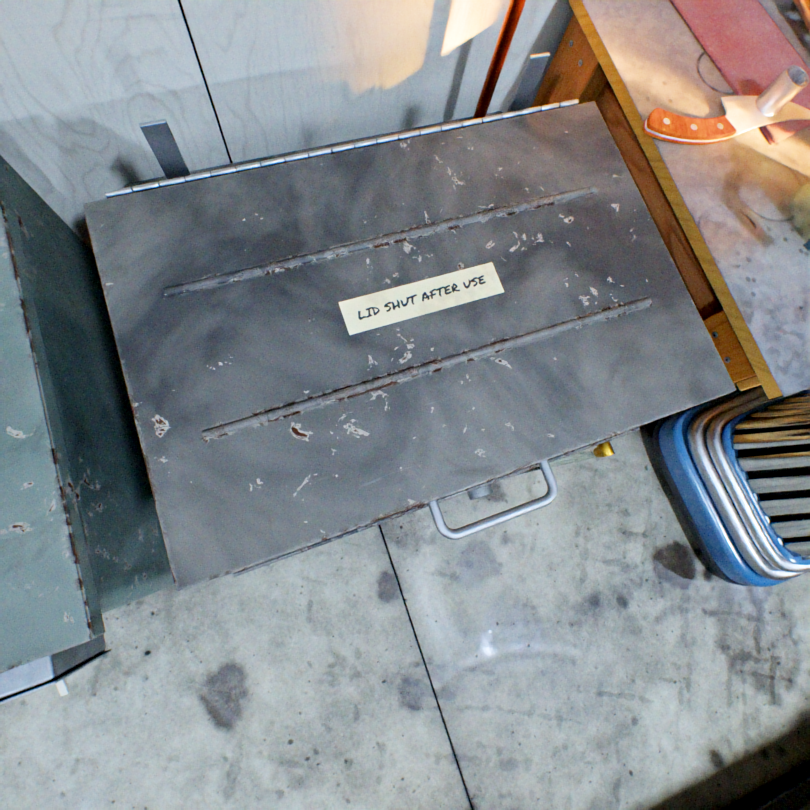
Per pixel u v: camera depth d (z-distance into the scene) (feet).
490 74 2.078
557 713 4.065
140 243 1.462
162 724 3.688
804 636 4.496
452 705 3.977
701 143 1.848
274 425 1.385
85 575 1.257
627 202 1.731
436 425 1.446
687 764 4.101
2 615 1.190
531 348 1.546
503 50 1.962
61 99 1.777
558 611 4.264
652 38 1.967
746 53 2.004
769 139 1.911
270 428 1.381
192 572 1.267
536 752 3.974
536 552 4.362
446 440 1.439
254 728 3.759
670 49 1.965
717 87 1.949
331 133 2.369
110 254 1.442
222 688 3.796
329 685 3.896
